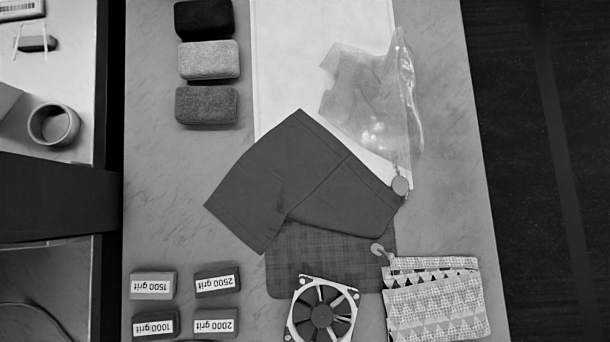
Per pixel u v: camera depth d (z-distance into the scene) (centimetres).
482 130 150.7
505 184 147.0
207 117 59.1
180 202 60.4
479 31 157.9
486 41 157.1
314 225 59.2
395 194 58.8
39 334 55.4
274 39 64.7
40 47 62.2
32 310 56.0
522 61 155.3
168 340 56.9
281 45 64.5
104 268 61.1
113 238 64.5
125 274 58.6
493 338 56.2
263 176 60.4
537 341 137.2
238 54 62.4
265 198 59.9
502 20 158.5
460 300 55.3
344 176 60.0
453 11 65.1
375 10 65.3
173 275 56.6
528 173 147.5
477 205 59.4
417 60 63.7
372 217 58.6
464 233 58.7
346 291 54.9
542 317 138.6
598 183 146.4
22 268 57.1
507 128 150.7
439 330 54.6
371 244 58.5
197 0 62.5
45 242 47.8
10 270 57.1
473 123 61.7
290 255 58.4
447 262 57.1
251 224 59.3
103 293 60.3
